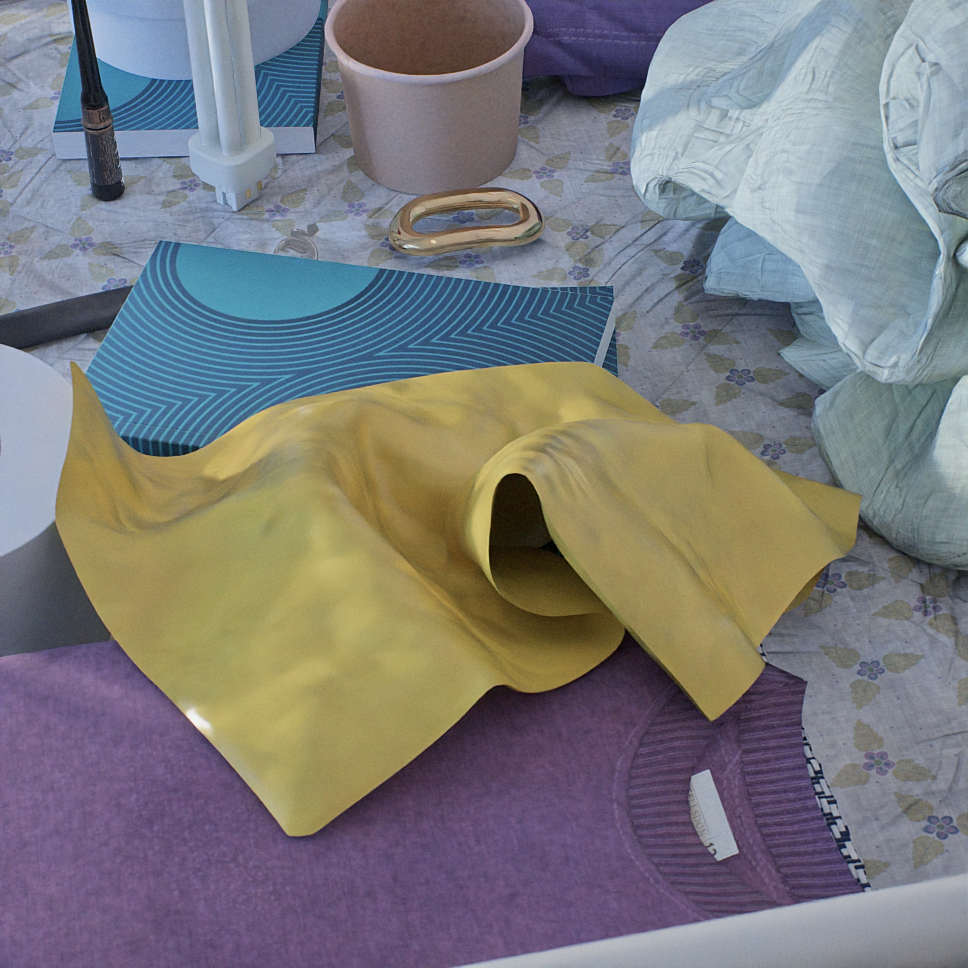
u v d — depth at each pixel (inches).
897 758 35.94
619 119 48.35
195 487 37.32
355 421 36.88
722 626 33.13
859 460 39.62
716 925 21.82
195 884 30.45
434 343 40.36
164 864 30.68
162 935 29.82
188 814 31.29
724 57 43.93
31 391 35.96
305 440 35.55
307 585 33.03
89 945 29.72
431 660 31.83
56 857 30.80
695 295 44.09
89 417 35.42
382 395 38.99
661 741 32.64
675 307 43.85
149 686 32.96
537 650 33.32
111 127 45.82
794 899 31.02
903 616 38.11
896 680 37.11
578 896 30.61
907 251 38.27
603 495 33.18
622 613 32.43
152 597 33.90
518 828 31.44
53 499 34.74
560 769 32.17
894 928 21.75
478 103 45.31
